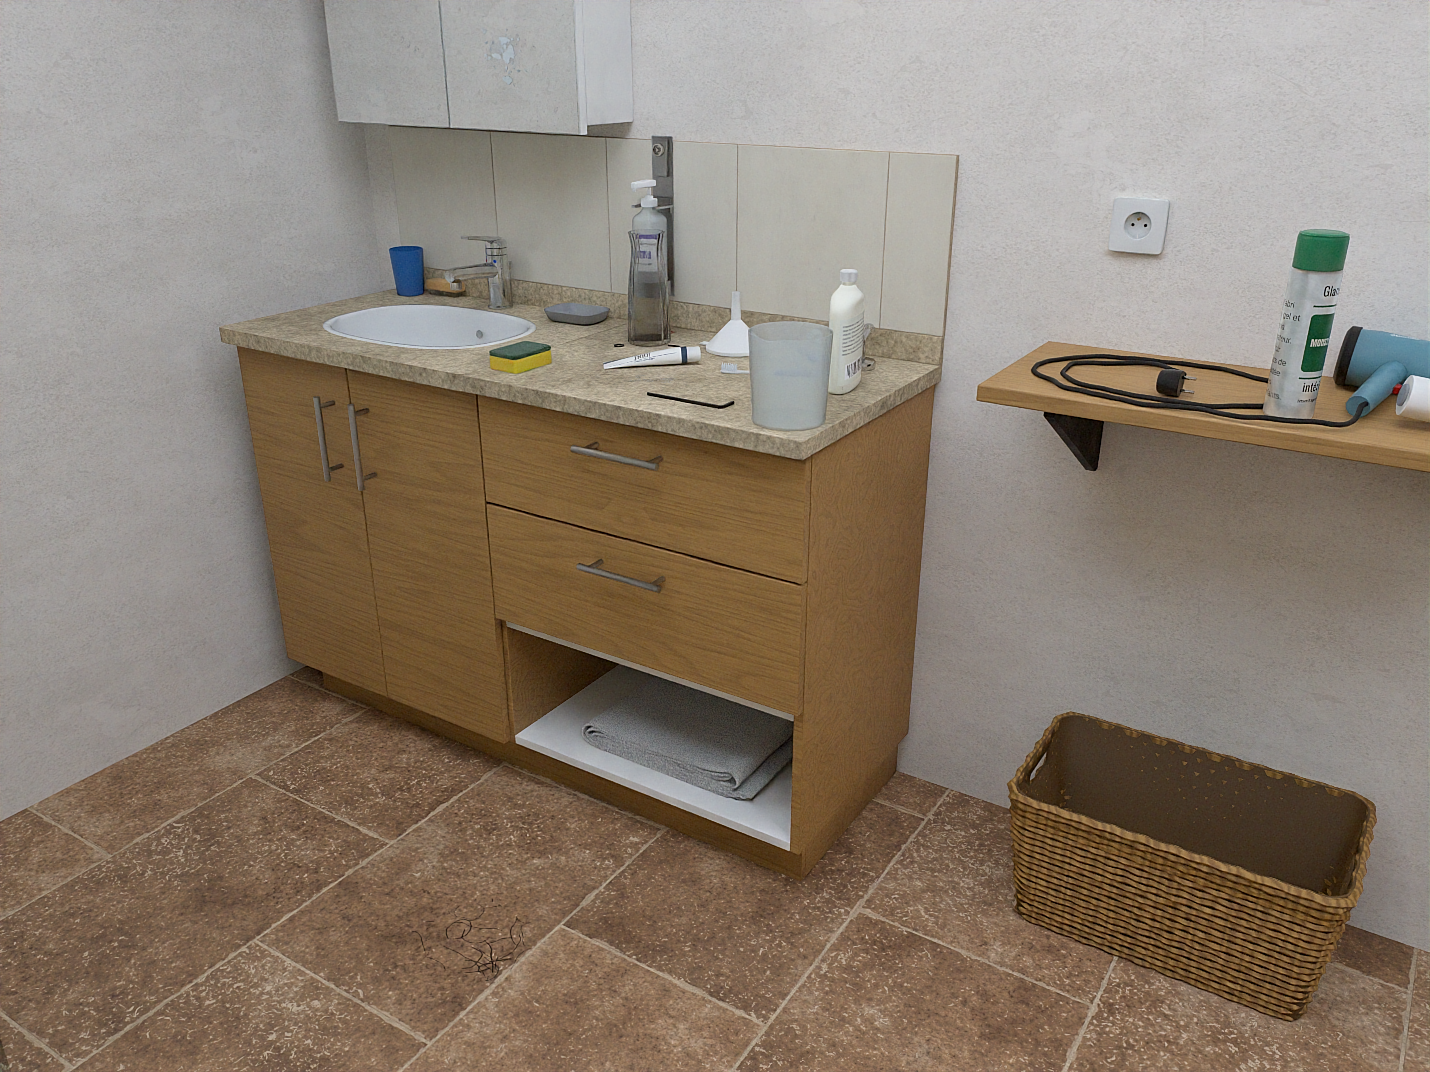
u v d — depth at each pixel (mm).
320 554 2433
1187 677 2001
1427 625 1770
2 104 1993
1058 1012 1811
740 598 1857
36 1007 1825
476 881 2091
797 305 2159
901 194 1980
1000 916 2008
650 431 1844
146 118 2205
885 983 1865
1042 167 1853
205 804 2304
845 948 1937
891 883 2085
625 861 2141
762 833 2031
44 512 2200
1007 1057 1731
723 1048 1746
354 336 2237
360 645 2463
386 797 2323
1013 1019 1798
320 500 2371
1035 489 2038
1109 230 1829
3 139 2006
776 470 1738
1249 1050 1745
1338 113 1617
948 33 1863
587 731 2269
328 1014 1808
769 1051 1741
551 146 2344
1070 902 1929
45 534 2210
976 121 1885
